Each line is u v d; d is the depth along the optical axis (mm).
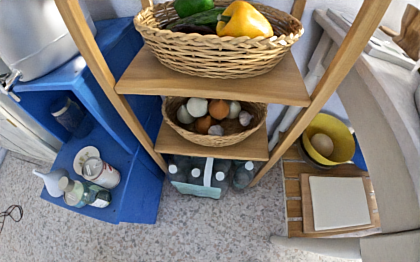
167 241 703
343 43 196
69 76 259
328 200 576
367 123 265
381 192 211
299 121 347
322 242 338
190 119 559
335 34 296
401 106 161
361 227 508
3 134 503
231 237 728
